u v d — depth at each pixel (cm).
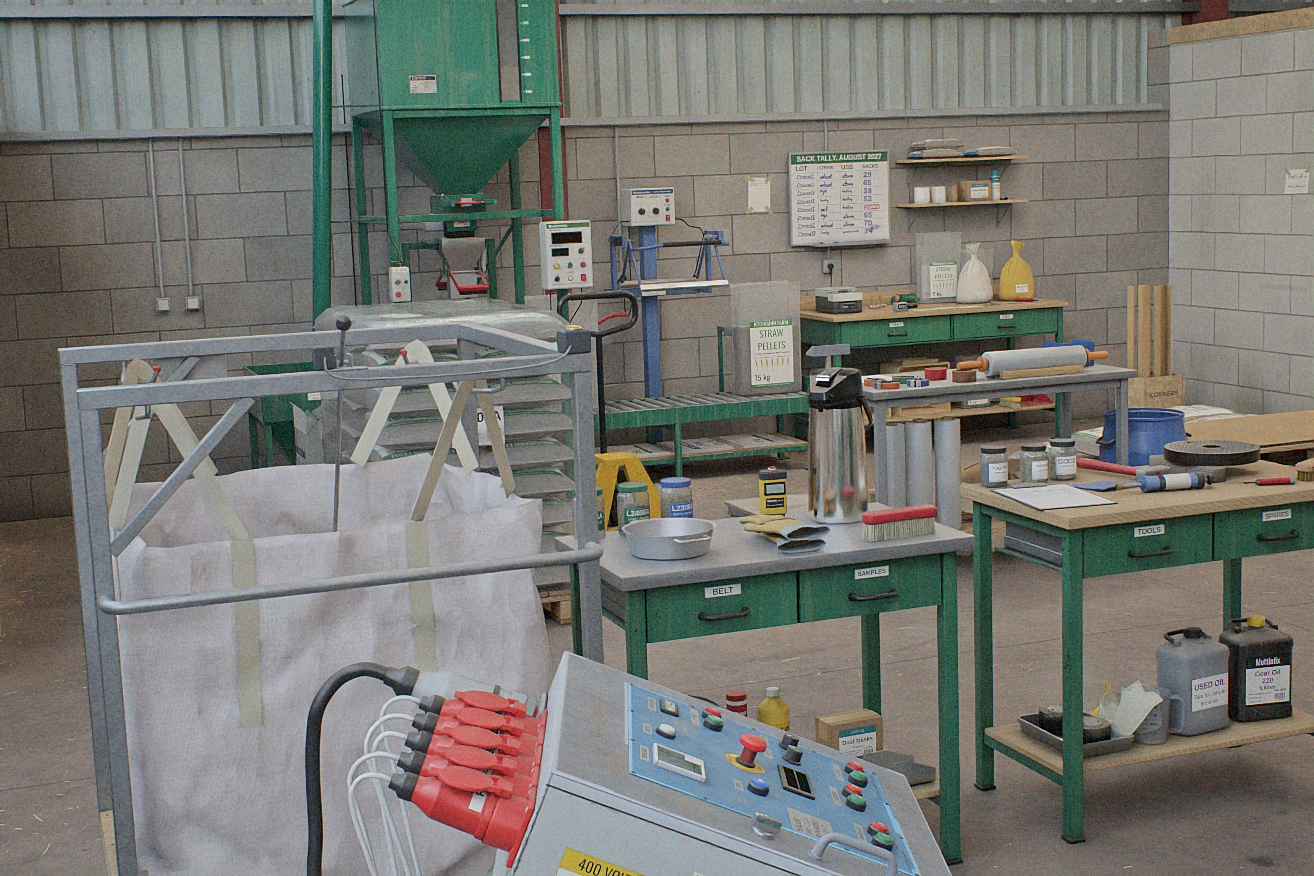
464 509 455.8
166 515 448.5
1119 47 1237.8
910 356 1175.0
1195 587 741.2
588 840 220.5
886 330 1091.4
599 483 839.4
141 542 372.6
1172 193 1225.8
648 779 229.4
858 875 224.5
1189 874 446.6
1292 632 666.6
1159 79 1228.6
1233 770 520.4
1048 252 1201.8
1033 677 621.2
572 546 449.0
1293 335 1123.2
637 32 1113.8
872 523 440.4
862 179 1141.8
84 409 348.2
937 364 1122.6
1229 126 1163.8
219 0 1027.8
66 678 666.2
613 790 220.7
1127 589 742.1
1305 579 747.9
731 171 1115.0
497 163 977.4
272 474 460.7
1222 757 531.9
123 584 384.4
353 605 381.9
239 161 1010.3
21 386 984.5
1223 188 1174.7
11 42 989.6
